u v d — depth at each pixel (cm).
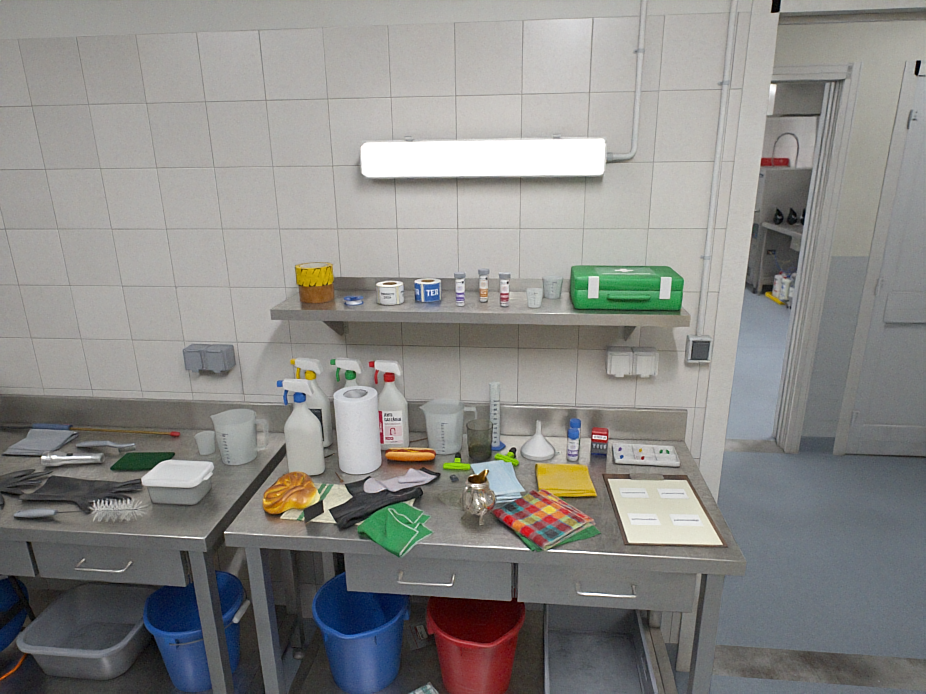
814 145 767.1
